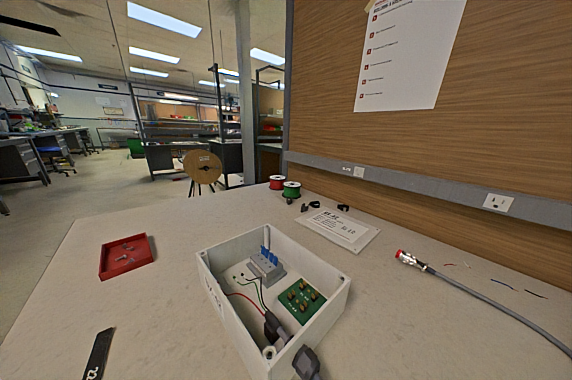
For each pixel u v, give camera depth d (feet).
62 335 0.732
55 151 11.934
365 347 0.734
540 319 0.878
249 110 8.855
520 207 1.061
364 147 1.869
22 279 4.341
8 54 14.784
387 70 1.562
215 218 1.703
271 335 0.695
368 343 0.748
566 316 0.898
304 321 0.786
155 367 0.647
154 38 13.525
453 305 0.931
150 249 1.177
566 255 1.055
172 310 0.848
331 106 2.074
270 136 9.875
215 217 1.722
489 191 1.144
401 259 1.208
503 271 1.182
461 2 1.165
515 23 1.029
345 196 2.178
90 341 0.716
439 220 1.497
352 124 1.920
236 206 1.977
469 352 0.732
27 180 9.880
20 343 0.700
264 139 9.790
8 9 10.642
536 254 1.140
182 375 0.630
